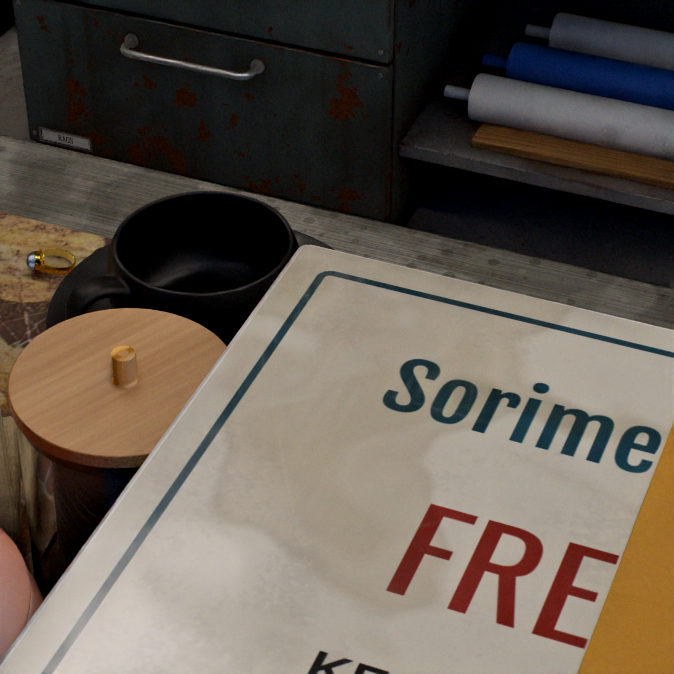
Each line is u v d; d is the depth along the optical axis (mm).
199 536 552
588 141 2248
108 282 801
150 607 528
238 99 2285
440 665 510
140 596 532
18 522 741
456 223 2483
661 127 2203
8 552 618
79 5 2297
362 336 631
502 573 539
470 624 523
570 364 619
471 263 914
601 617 524
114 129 2396
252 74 2221
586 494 567
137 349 679
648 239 2453
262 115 2285
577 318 639
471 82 2398
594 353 624
